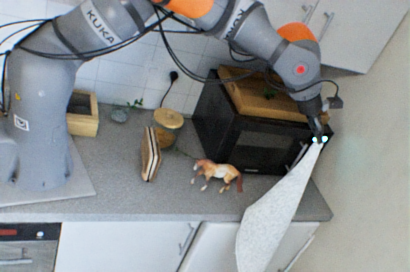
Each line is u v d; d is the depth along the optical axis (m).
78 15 1.021
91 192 1.358
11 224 1.267
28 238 1.336
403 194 1.489
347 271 1.720
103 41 1.043
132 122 1.723
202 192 1.576
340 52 1.529
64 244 1.438
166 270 1.771
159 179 1.538
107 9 1.006
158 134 1.664
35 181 1.259
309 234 1.810
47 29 1.077
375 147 1.611
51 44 1.077
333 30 1.448
